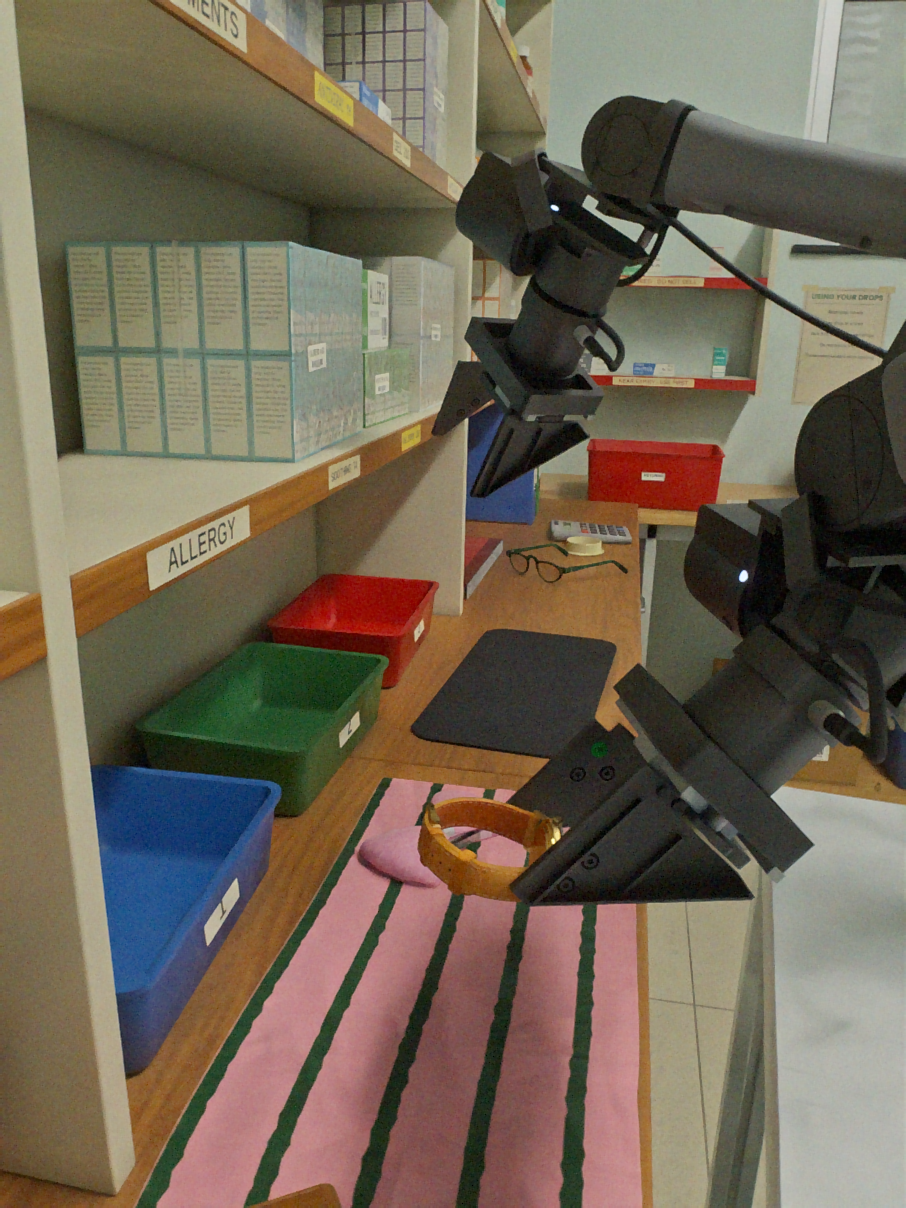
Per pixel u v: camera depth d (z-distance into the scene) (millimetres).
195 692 809
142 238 738
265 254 576
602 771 447
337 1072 476
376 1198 405
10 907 366
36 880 359
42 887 360
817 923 585
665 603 2617
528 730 878
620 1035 505
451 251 1087
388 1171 419
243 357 597
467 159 1054
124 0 379
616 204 596
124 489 511
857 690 386
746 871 2207
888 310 2288
